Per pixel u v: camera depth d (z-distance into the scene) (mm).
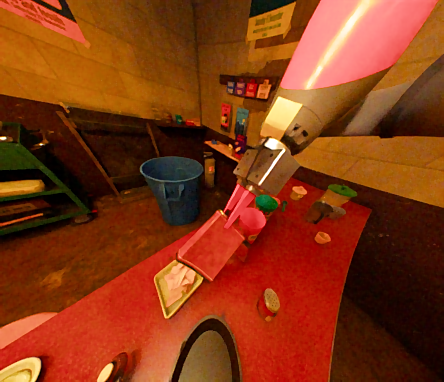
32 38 1299
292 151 237
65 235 1523
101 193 1963
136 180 2113
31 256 1381
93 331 405
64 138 1561
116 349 386
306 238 704
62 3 1307
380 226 1043
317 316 476
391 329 1269
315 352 424
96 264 1326
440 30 772
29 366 369
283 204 895
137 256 1378
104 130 1616
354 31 179
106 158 1789
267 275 529
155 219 1734
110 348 387
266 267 550
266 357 397
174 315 422
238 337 409
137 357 378
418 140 848
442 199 870
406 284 1091
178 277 450
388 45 185
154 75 1693
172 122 1945
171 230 1624
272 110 207
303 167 1228
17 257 1378
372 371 1121
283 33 1125
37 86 1378
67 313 430
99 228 1593
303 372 397
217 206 2073
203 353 381
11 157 1155
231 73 1537
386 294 1188
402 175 909
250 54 1334
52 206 1569
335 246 699
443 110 182
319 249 666
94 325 412
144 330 403
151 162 1477
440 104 185
